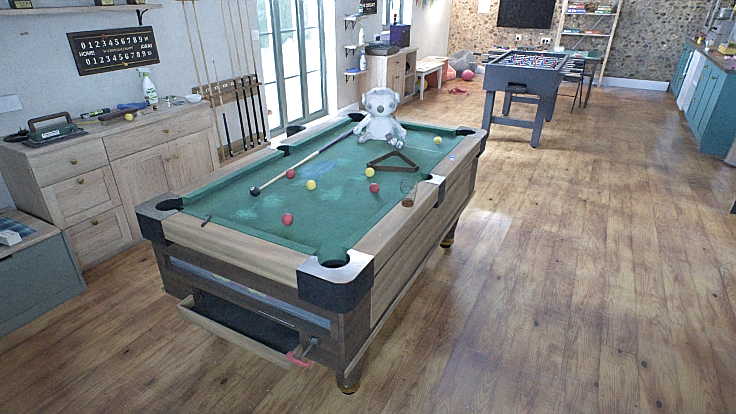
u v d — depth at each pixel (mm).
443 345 2211
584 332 2299
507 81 4681
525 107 6540
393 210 1795
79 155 2503
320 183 2131
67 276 2484
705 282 2692
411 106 6564
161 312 2423
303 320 1629
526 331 2303
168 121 2985
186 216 1741
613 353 2168
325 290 1394
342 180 2165
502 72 4667
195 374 2040
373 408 1880
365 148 2590
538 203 3658
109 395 1934
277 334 1743
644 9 7316
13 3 2300
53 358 2123
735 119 4522
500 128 5573
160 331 2291
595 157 4646
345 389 1900
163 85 3347
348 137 2775
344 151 2542
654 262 2884
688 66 6454
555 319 2387
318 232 1709
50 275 2393
